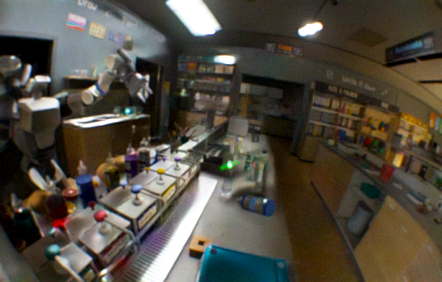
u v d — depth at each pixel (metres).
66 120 1.785
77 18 1.439
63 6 1.165
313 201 2.268
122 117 2.469
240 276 0.289
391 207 0.787
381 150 3.490
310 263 1.171
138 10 2.371
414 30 0.762
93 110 2.232
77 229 0.280
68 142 1.777
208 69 4.437
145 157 0.851
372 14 1.126
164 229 0.498
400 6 0.630
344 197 1.620
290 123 7.288
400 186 0.925
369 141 3.626
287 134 7.162
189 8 2.338
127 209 0.396
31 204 0.340
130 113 2.808
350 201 1.604
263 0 1.824
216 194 0.776
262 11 2.148
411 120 2.858
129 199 0.438
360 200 1.471
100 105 2.352
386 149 3.432
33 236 0.247
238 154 1.312
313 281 0.970
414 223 0.499
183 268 0.378
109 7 1.874
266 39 3.340
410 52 0.867
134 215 0.380
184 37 3.945
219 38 3.797
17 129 0.475
